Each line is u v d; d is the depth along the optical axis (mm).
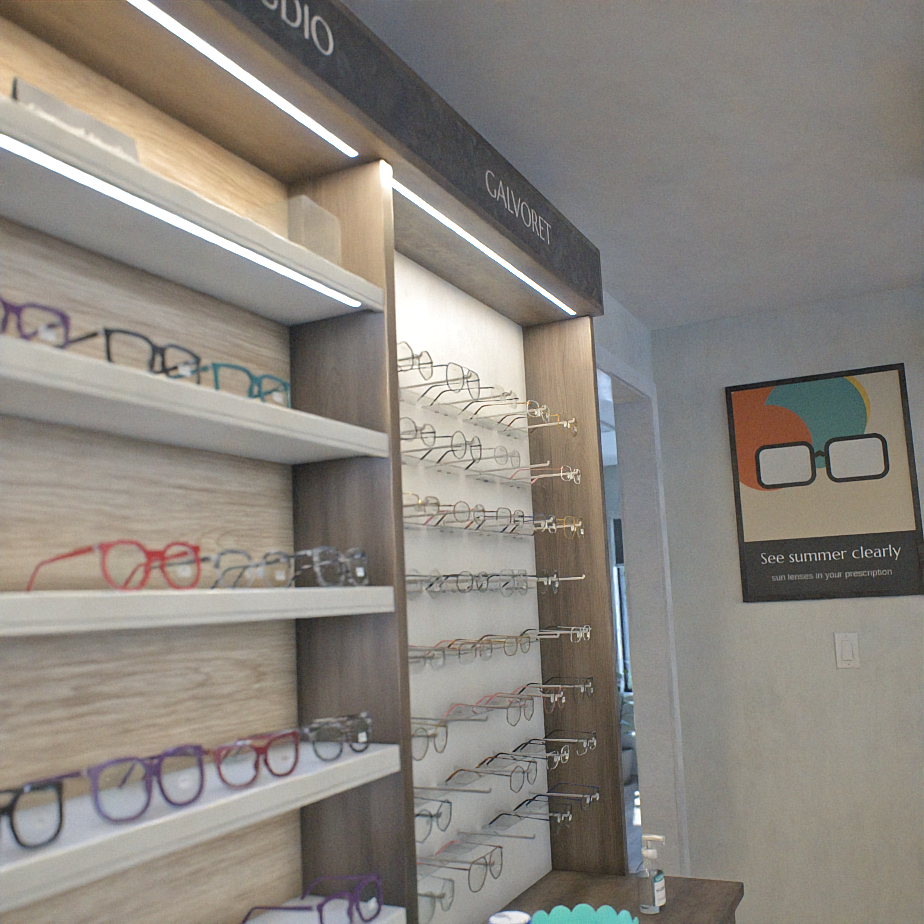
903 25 1640
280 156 1370
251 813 988
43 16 1009
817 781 3140
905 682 3048
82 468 1050
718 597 3361
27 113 816
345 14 1277
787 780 3185
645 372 3453
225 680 1225
